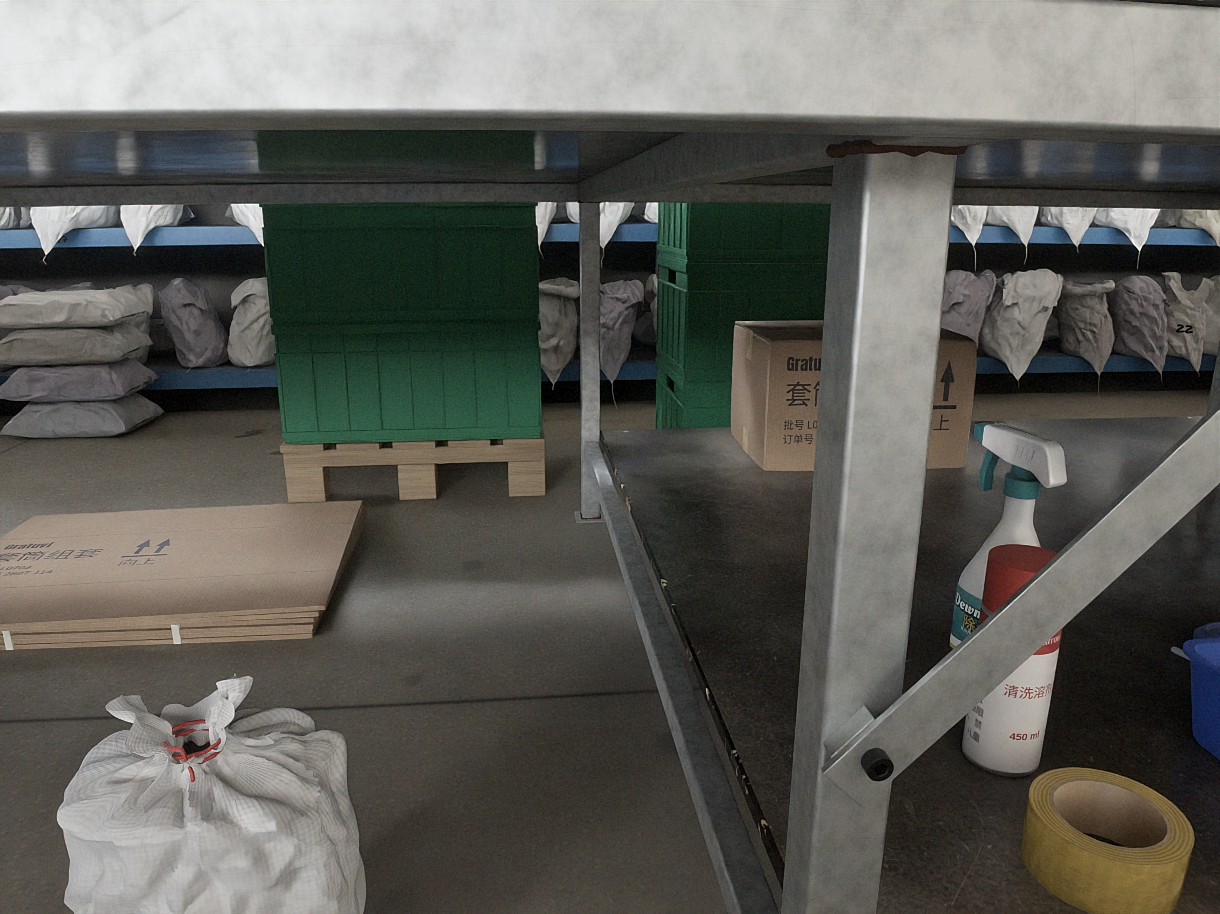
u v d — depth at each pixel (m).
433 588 1.593
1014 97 0.267
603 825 0.971
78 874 0.593
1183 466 0.381
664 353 2.317
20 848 0.920
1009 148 0.846
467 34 0.246
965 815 0.688
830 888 0.443
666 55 0.253
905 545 0.394
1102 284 3.101
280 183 1.768
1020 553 0.722
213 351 2.958
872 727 0.401
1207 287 3.161
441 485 2.201
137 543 1.668
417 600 1.543
